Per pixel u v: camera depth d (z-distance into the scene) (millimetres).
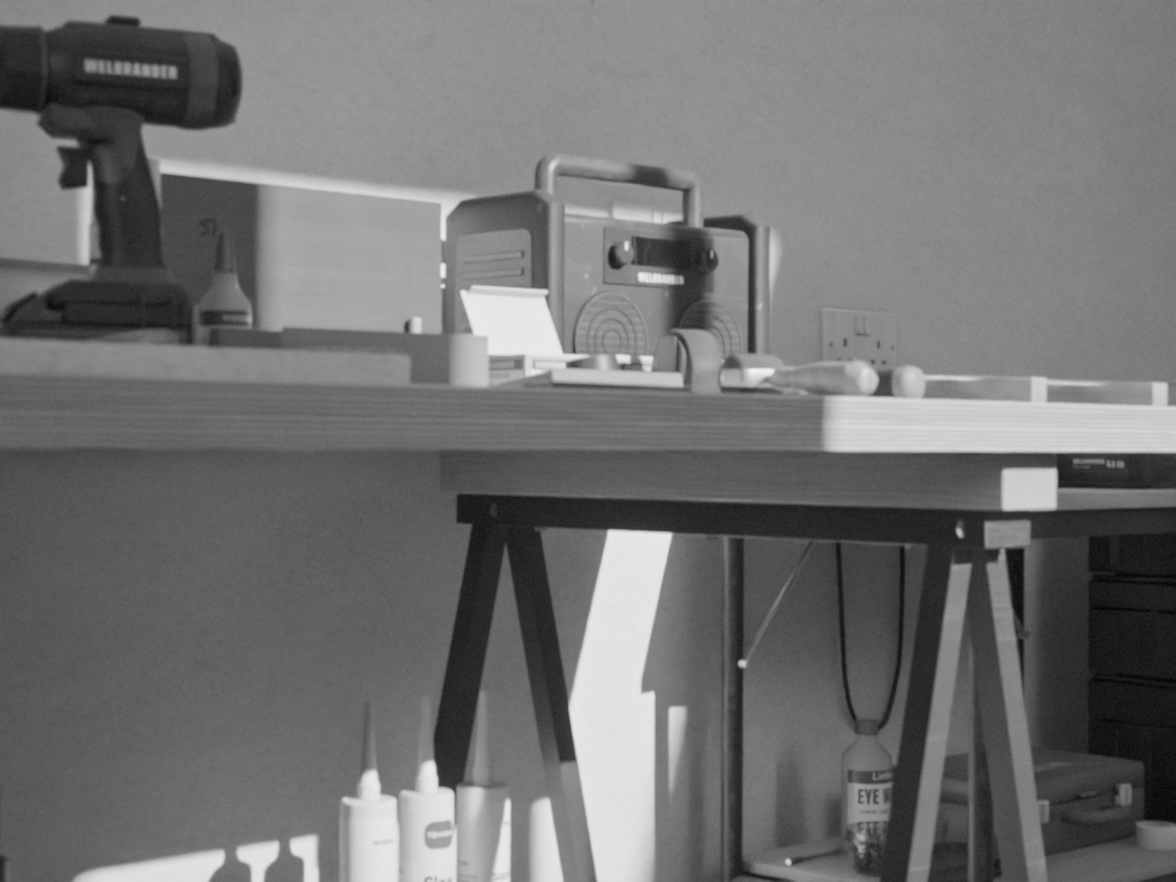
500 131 2171
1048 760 2536
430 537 2107
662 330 2043
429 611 2107
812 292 2525
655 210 2321
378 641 2062
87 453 1834
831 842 2467
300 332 1493
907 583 2659
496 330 1867
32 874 1800
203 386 1042
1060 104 2895
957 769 2459
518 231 1960
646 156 2323
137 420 1017
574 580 2249
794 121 2500
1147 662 2713
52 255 1810
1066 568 2912
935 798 1598
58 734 1816
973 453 1598
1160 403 1722
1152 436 1669
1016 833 1683
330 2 2017
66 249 1819
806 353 2518
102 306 1381
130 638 1866
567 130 2238
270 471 1970
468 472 2017
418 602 2097
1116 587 2749
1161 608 2702
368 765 1832
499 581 2173
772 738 2477
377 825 1816
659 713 2342
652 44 2328
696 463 1803
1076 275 2925
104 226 1405
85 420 997
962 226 2737
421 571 2099
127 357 1082
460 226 2026
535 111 2205
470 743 2146
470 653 1983
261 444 1068
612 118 2285
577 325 1962
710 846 2402
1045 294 2872
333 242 1751
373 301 1780
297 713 1994
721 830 2345
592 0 2262
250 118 1953
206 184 1664
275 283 1710
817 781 2536
